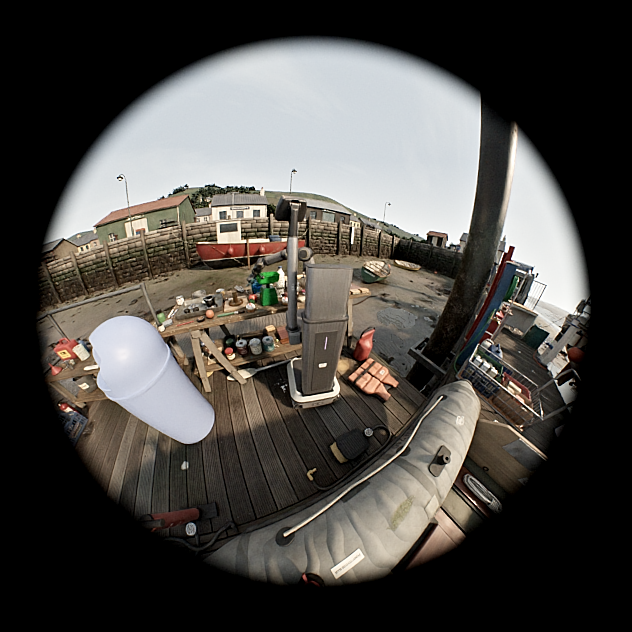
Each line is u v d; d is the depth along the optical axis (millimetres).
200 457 581
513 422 382
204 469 518
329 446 803
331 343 770
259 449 752
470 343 1267
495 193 566
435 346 1636
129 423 535
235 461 633
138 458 369
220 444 715
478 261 962
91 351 546
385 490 257
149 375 415
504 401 503
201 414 739
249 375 1361
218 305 1059
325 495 322
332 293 642
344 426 967
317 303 650
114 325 320
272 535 154
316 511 241
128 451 364
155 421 424
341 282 625
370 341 1587
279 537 146
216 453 646
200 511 272
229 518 300
